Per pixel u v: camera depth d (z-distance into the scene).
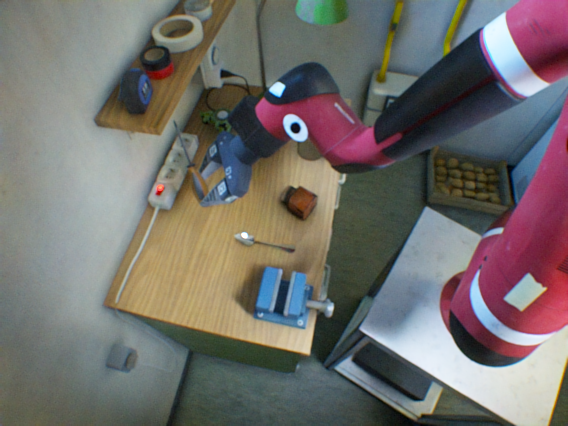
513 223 0.282
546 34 0.274
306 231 0.880
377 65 1.679
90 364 0.760
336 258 1.788
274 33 1.643
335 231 1.866
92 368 0.771
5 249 0.485
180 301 0.786
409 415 1.304
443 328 0.776
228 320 0.766
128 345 0.936
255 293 0.798
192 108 1.085
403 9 1.410
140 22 0.715
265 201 0.923
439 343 0.759
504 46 0.307
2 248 0.479
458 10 1.320
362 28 1.528
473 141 1.960
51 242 0.585
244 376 1.501
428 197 1.942
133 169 0.816
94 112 0.636
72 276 0.657
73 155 0.603
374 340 0.774
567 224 0.223
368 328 0.776
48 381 0.619
